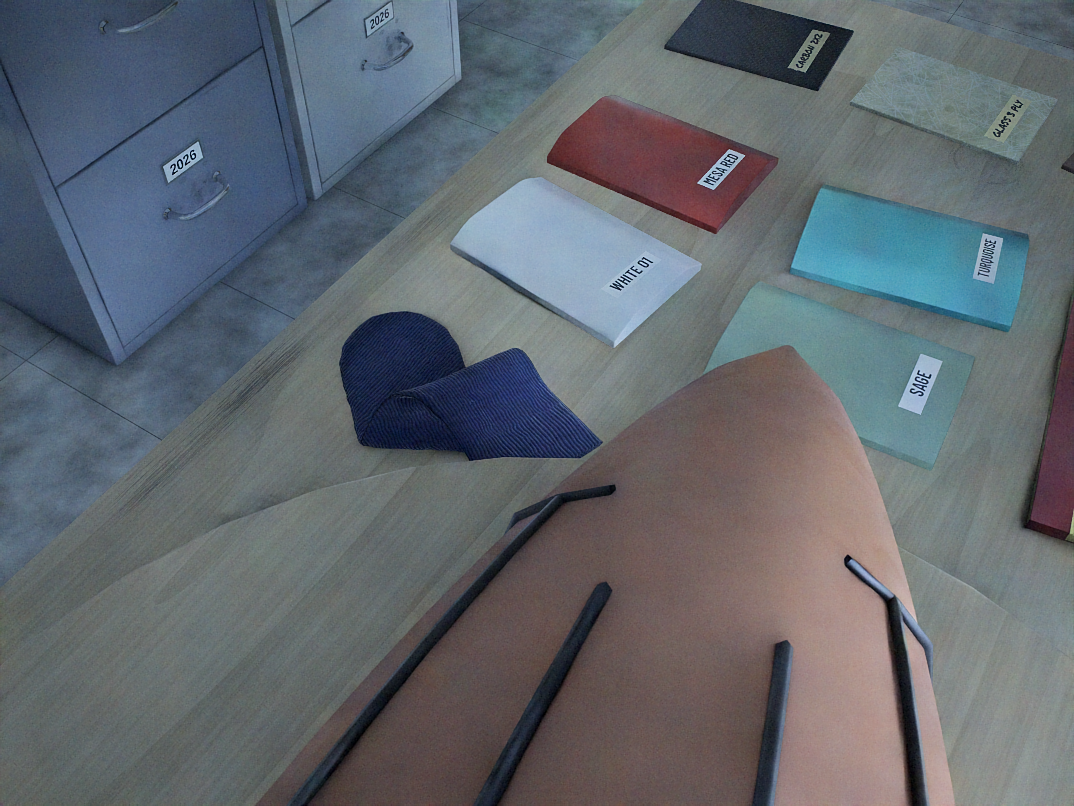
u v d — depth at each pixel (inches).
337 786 9.98
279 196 74.64
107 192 61.36
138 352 68.76
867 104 34.68
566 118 34.49
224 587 21.30
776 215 31.41
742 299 29.17
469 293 29.34
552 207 30.69
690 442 14.47
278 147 72.39
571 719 9.68
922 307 28.86
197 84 63.77
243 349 68.92
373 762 10.03
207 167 67.41
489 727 9.77
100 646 20.48
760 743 9.72
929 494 25.02
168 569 21.57
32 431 64.63
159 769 18.95
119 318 66.37
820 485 14.09
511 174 32.66
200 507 24.82
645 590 11.27
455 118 84.86
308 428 26.32
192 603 21.07
